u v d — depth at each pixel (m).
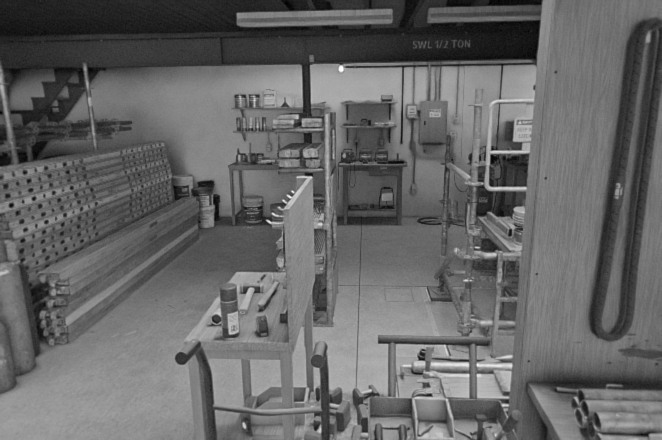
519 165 6.749
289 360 1.801
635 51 1.268
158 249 5.301
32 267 3.727
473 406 1.491
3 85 3.813
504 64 6.986
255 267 5.383
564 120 1.355
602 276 1.418
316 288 4.315
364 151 7.195
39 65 5.106
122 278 4.514
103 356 3.513
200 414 1.881
